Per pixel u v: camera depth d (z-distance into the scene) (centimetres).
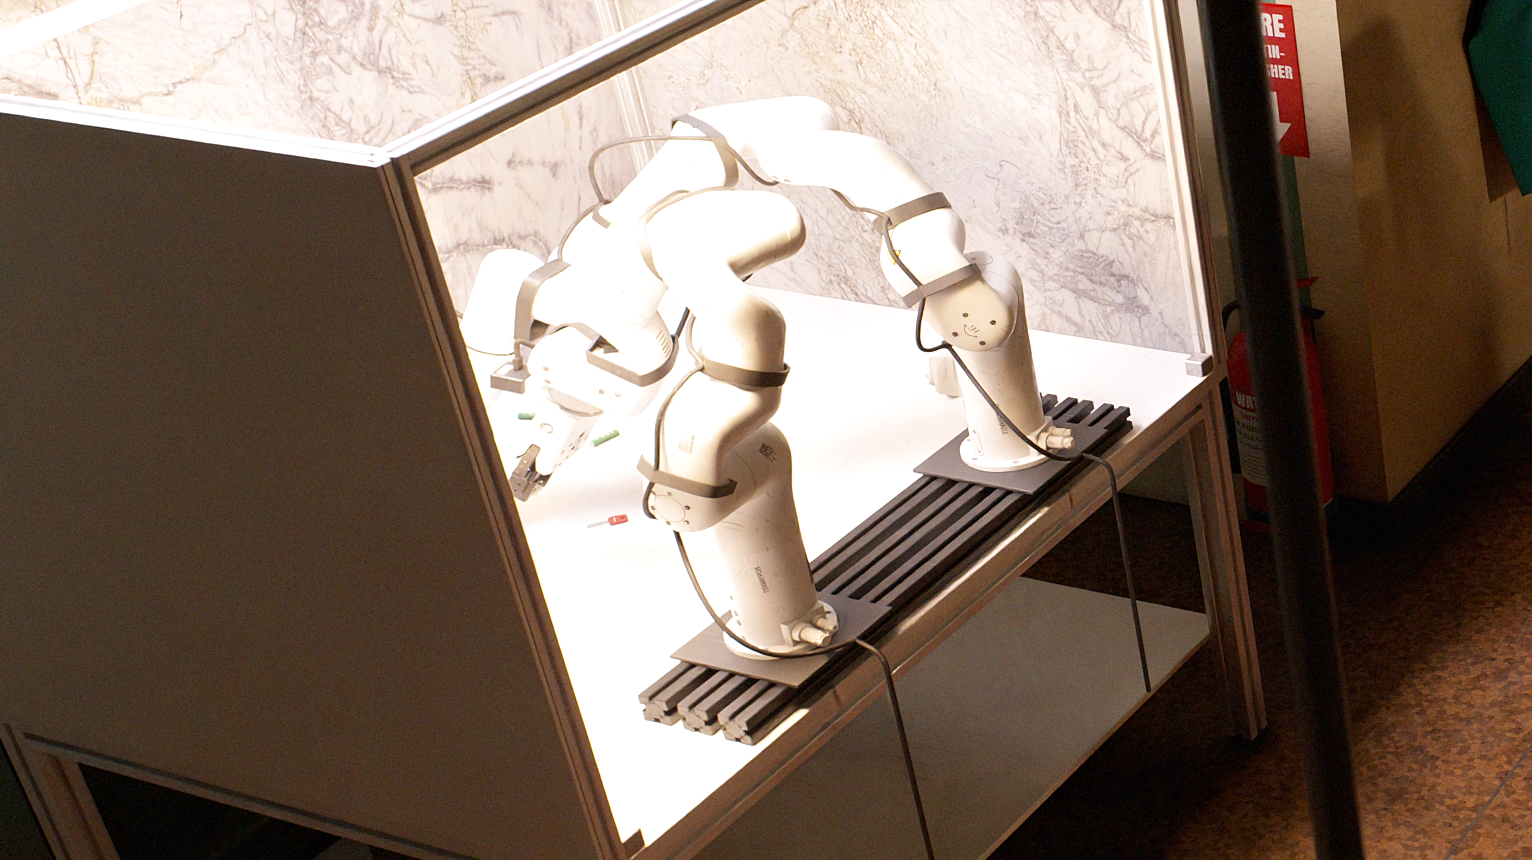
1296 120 424.8
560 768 274.6
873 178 325.7
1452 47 451.1
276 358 258.7
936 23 371.2
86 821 333.4
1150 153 367.1
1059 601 414.0
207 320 260.3
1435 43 444.9
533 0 383.3
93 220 259.7
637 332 302.5
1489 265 480.8
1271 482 61.6
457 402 251.3
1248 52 55.8
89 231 260.9
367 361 252.9
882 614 317.5
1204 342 377.8
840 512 348.8
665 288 298.4
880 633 320.1
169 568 286.4
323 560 273.3
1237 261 58.8
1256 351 59.7
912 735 384.0
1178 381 375.9
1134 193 372.0
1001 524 340.3
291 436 264.4
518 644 266.4
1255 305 59.0
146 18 327.2
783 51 386.2
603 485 359.5
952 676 397.1
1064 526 352.4
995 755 378.3
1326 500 449.8
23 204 263.3
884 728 386.1
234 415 266.7
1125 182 371.7
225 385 264.6
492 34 377.5
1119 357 383.9
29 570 298.9
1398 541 463.0
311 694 287.4
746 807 302.6
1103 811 400.9
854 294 405.9
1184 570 461.4
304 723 291.1
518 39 382.0
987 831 362.5
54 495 288.6
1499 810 394.8
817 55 383.8
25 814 350.3
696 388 288.6
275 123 347.0
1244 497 453.6
